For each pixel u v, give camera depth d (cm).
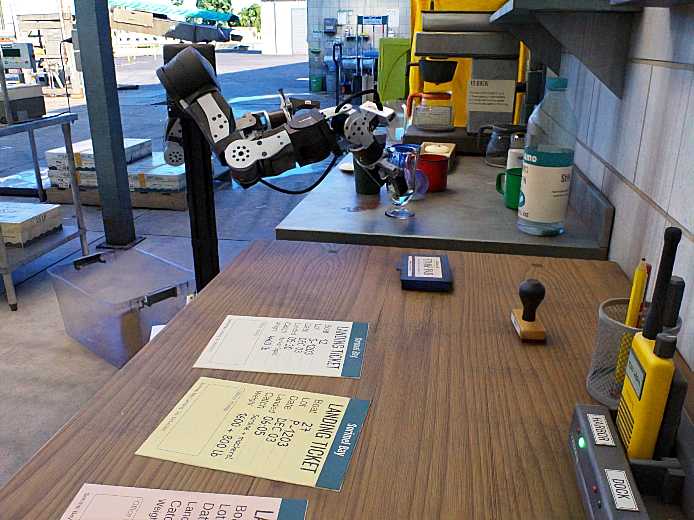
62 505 47.9
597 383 65.3
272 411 60.7
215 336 76.0
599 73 106.1
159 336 76.2
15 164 623.3
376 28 1428.0
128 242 374.3
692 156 73.5
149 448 54.9
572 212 131.9
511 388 65.0
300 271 97.7
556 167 110.2
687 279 72.7
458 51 183.8
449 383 66.0
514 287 91.7
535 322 75.9
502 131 175.0
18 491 49.3
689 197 73.7
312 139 108.4
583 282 93.6
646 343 46.5
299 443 55.9
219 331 77.4
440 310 83.8
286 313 82.8
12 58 431.7
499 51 181.6
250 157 105.9
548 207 113.0
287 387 65.2
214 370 68.4
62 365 235.6
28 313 280.4
